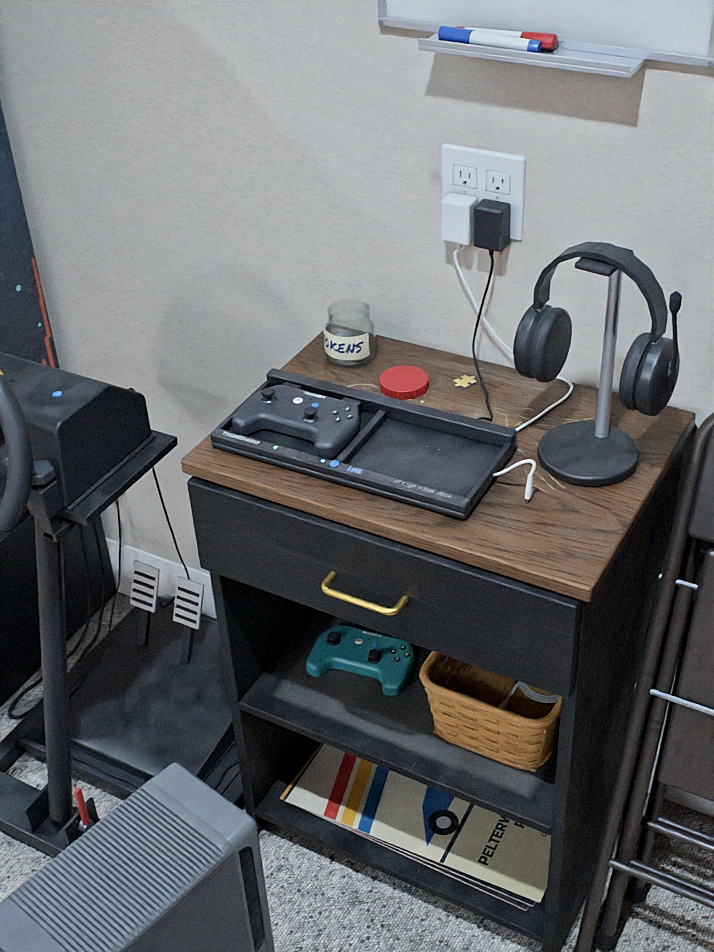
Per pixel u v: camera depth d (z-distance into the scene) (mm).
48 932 1348
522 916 1810
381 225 1710
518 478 1508
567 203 1550
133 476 1651
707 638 1603
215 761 2086
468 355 1759
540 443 1540
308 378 1646
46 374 1626
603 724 1663
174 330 2031
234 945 1519
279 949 1858
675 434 1566
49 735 1898
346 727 1786
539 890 1836
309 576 1557
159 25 1709
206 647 2230
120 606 2481
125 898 1377
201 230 1880
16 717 2247
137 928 1353
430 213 1659
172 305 2001
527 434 1580
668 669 1643
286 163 1731
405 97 1581
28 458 1467
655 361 1368
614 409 1616
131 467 1664
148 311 2037
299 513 1513
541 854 1886
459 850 1899
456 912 1895
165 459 2229
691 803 2021
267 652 1876
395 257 1728
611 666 1606
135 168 1877
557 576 1363
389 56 1560
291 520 1515
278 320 1904
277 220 1796
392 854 1905
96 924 1349
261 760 1960
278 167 1742
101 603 2381
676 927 1858
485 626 1447
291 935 1876
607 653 1561
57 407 1561
